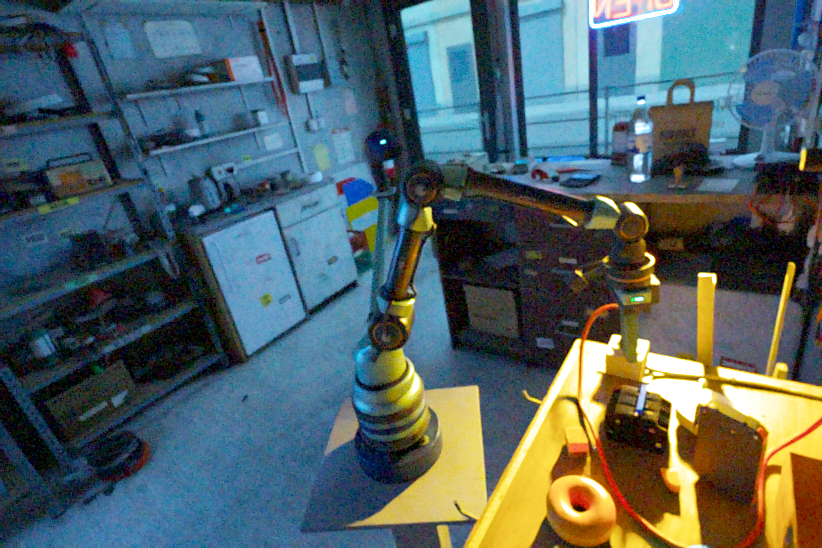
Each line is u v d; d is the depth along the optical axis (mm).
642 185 1635
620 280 637
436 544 922
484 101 3629
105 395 2213
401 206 645
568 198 615
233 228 2551
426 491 776
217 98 2879
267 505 1730
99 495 1923
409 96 4020
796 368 1520
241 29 2967
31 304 1902
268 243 2757
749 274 1586
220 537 1634
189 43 2698
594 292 1815
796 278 1513
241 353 2684
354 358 763
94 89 2329
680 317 1656
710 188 1477
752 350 1560
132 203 2508
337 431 950
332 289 3235
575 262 1806
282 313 2900
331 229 3167
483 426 1922
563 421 784
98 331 2323
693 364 862
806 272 1237
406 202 635
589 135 3359
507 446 1800
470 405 955
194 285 2479
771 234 1801
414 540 921
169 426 2279
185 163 2753
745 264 1656
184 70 2692
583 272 1806
